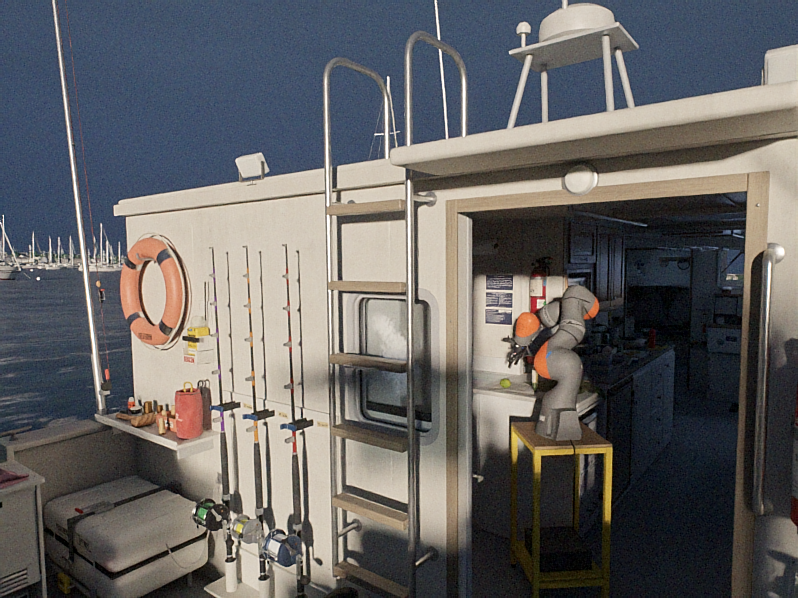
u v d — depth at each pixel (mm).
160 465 3232
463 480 1993
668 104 1192
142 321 3098
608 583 2705
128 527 2596
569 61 3866
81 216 3335
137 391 3340
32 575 2353
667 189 1470
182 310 2854
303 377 2420
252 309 2606
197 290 2875
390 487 2156
